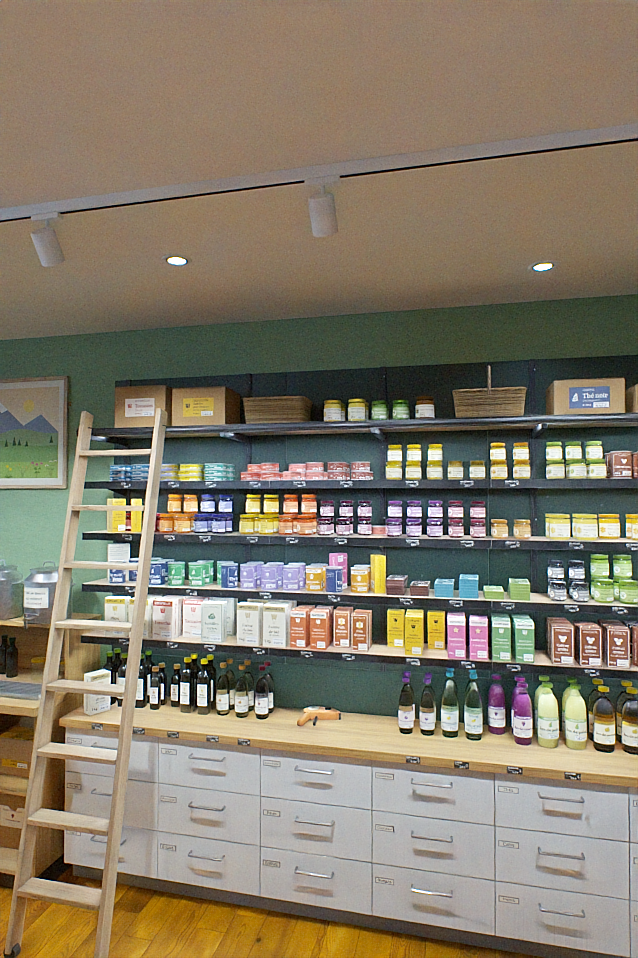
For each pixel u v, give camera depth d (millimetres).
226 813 2680
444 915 2441
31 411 3452
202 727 2765
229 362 3177
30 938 2505
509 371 2826
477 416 2632
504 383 2830
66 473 3379
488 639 2809
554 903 2343
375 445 2967
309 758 2597
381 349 2984
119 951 2436
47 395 3430
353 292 2703
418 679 2880
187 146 1576
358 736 2664
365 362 3001
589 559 2716
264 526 2819
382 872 2507
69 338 3417
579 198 1845
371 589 2781
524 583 2556
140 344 3307
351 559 2978
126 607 3002
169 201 1804
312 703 3001
